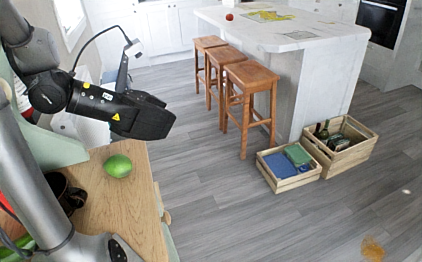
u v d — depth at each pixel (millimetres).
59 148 573
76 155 602
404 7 2020
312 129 1735
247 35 1412
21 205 211
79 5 2398
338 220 1346
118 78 449
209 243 1293
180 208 1493
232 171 1725
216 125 2208
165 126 502
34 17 1139
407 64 2452
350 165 1639
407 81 2625
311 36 1340
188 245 1290
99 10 2885
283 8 2126
